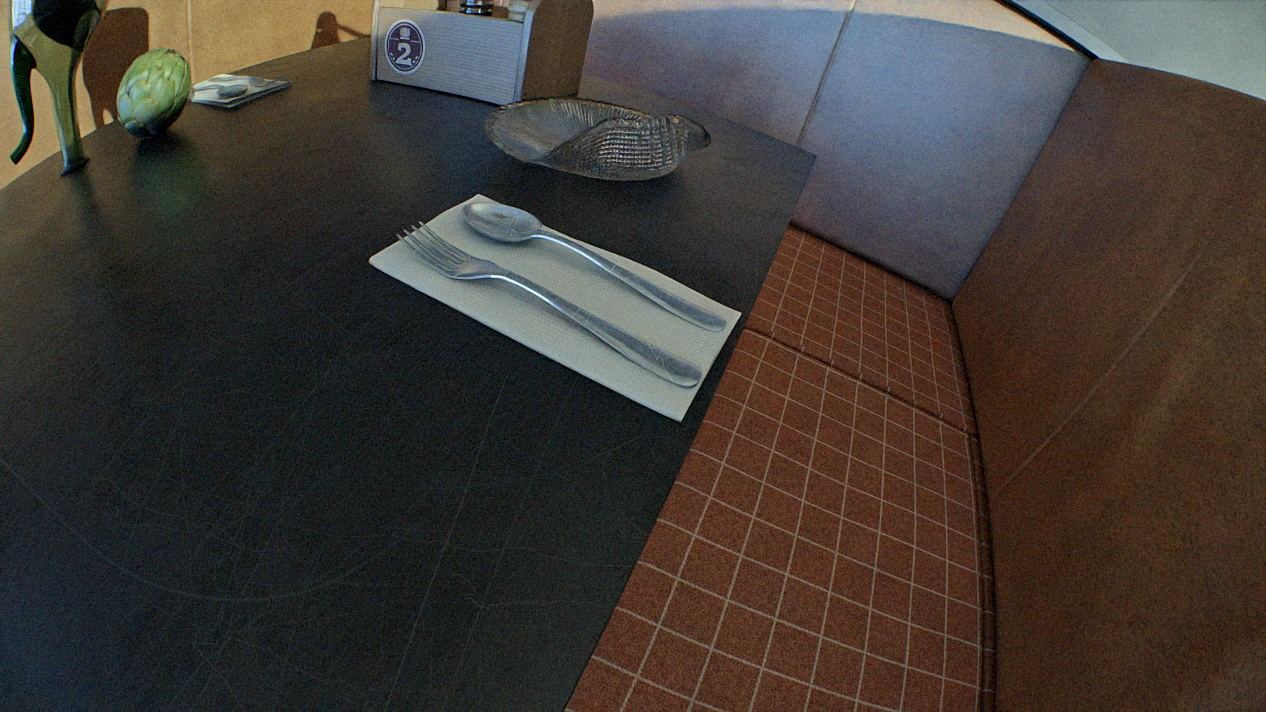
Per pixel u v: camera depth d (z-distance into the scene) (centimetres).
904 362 89.6
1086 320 54.8
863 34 84.3
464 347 23.4
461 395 21.3
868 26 82.9
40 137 35.9
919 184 99.6
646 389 24.0
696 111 67.0
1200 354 31.7
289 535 14.5
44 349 13.7
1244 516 21.2
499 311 25.3
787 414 71.1
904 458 70.9
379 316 23.3
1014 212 88.9
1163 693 21.8
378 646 13.1
